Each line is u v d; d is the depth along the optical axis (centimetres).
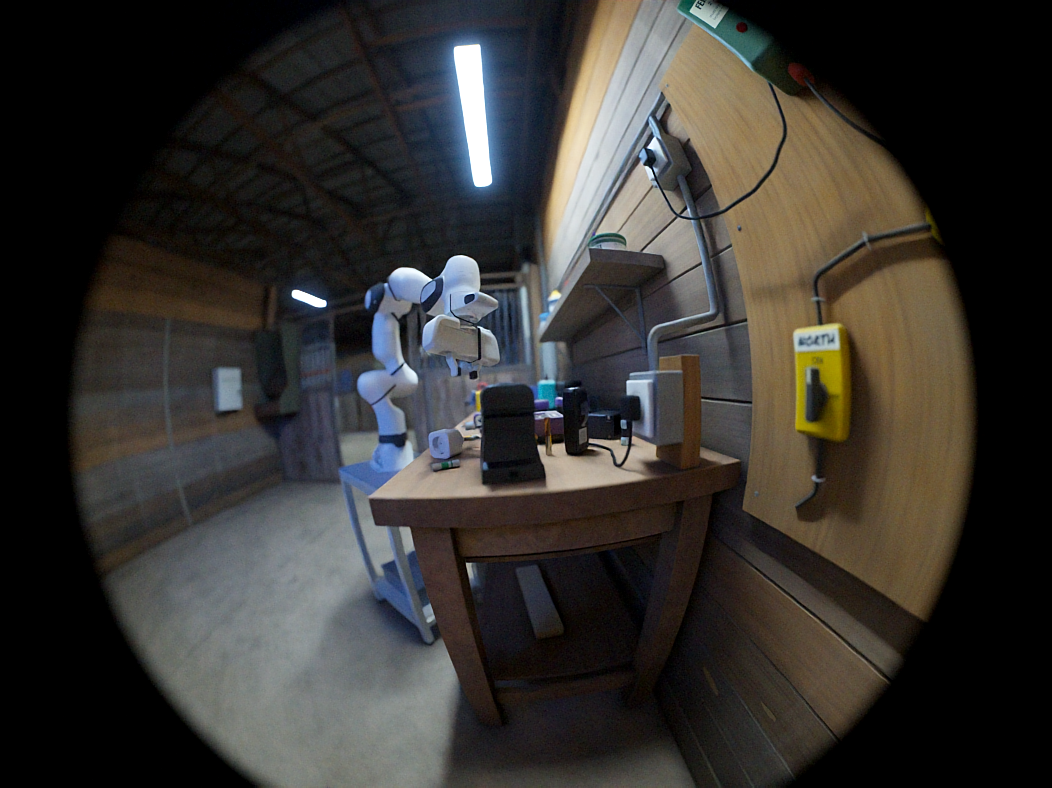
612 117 54.4
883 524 9.6
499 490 39.3
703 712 30.0
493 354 66.4
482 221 615.4
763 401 32.3
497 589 97.9
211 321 165.6
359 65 76.2
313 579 118.5
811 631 15.7
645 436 42.3
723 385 44.2
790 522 25.3
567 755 37.4
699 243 39.9
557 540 45.0
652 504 39.0
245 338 228.3
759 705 17.0
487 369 297.7
